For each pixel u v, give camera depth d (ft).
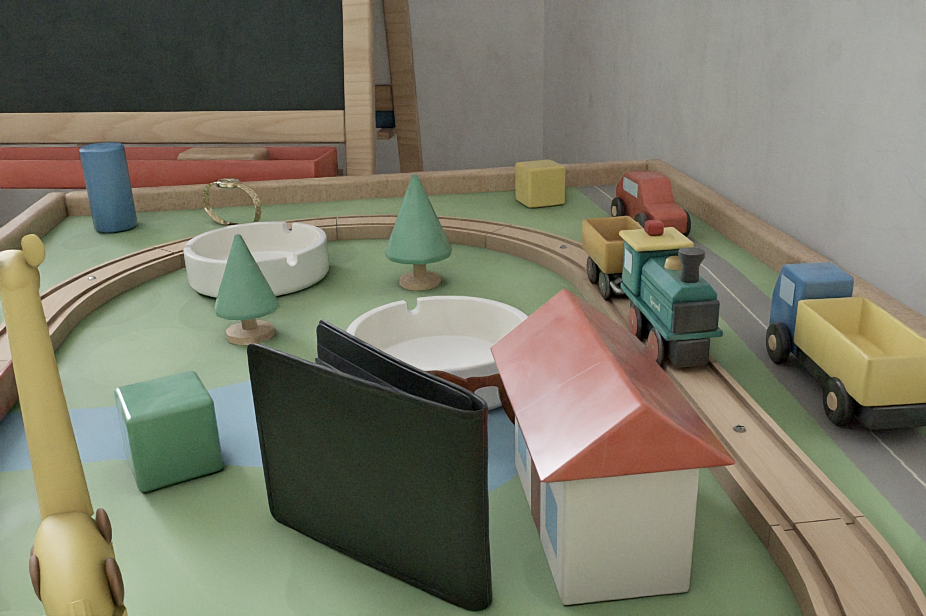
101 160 2.594
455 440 0.969
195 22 3.494
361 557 1.135
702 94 2.893
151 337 1.887
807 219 2.263
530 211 2.778
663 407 0.979
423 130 5.373
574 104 4.622
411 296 2.080
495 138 5.448
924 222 1.788
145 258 2.293
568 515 1.003
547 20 5.119
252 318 1.800
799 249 2.103
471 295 2.074
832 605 1.000
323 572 1.128
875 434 1.414
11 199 5.212
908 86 1.808
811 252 2.078
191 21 3.496
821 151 2.169
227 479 1.343
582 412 1.000
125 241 2.591
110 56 3.568
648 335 1.720
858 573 1.036
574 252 2.236
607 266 1.864
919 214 1.802
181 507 1.276
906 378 1.343
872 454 1.358
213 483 1.334
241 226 2.341
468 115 5.375
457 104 5.341
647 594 1.060
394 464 1.038
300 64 3.462
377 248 2.451
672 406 1.019
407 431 1.006
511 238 2.389
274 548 1.178
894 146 1.870
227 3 3.463
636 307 1.702
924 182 1.779
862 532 1.124
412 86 4.241
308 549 1.174
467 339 1.760
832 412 1.442
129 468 1.382
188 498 1.297
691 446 0.958
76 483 0.876
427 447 0.996
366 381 1.025
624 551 1.032
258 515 1.251
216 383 1.663
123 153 2.646
